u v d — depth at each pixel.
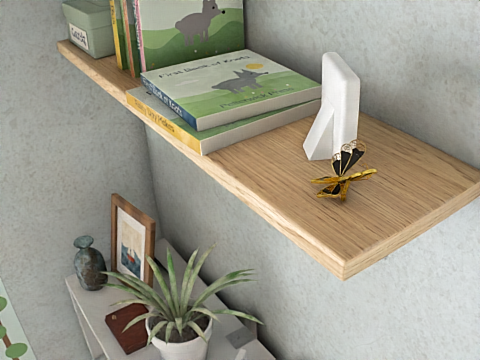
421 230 0.386
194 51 0.650
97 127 1.093
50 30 0.941
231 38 0.673
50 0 0.914
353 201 0.401
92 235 1.201
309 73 0.605
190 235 1.137
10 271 1.105
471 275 0.482
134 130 1.151
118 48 0.685
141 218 0.990
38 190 1.070
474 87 0.414
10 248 1.083
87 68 0.736
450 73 0.431
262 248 0.859
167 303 0.922
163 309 0.879
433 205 0.390
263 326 0.961
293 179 0.433
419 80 0.466
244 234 0.900
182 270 1.146
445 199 0.397
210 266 1.094
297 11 0.584
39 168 1.051
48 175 1.070
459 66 0.420
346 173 0.438
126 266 1.088
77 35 0.795
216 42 0.663
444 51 0.429
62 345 1.283
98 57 0.750
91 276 1.059
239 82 0.550
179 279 1.120
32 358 1.239
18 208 1.057
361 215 0.384
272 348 0.960
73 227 1.161
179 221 1.169
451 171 0.433
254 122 0.496
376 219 0.379
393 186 0.417
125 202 1.035
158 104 0.544
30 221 1.088
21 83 0.951
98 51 0.746
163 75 0.582
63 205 1.122
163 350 0.841
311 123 0.525
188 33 0.633
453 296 0.512
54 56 0.969
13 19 0.887
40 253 1.135
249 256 0.912
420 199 0.399
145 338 0.949
